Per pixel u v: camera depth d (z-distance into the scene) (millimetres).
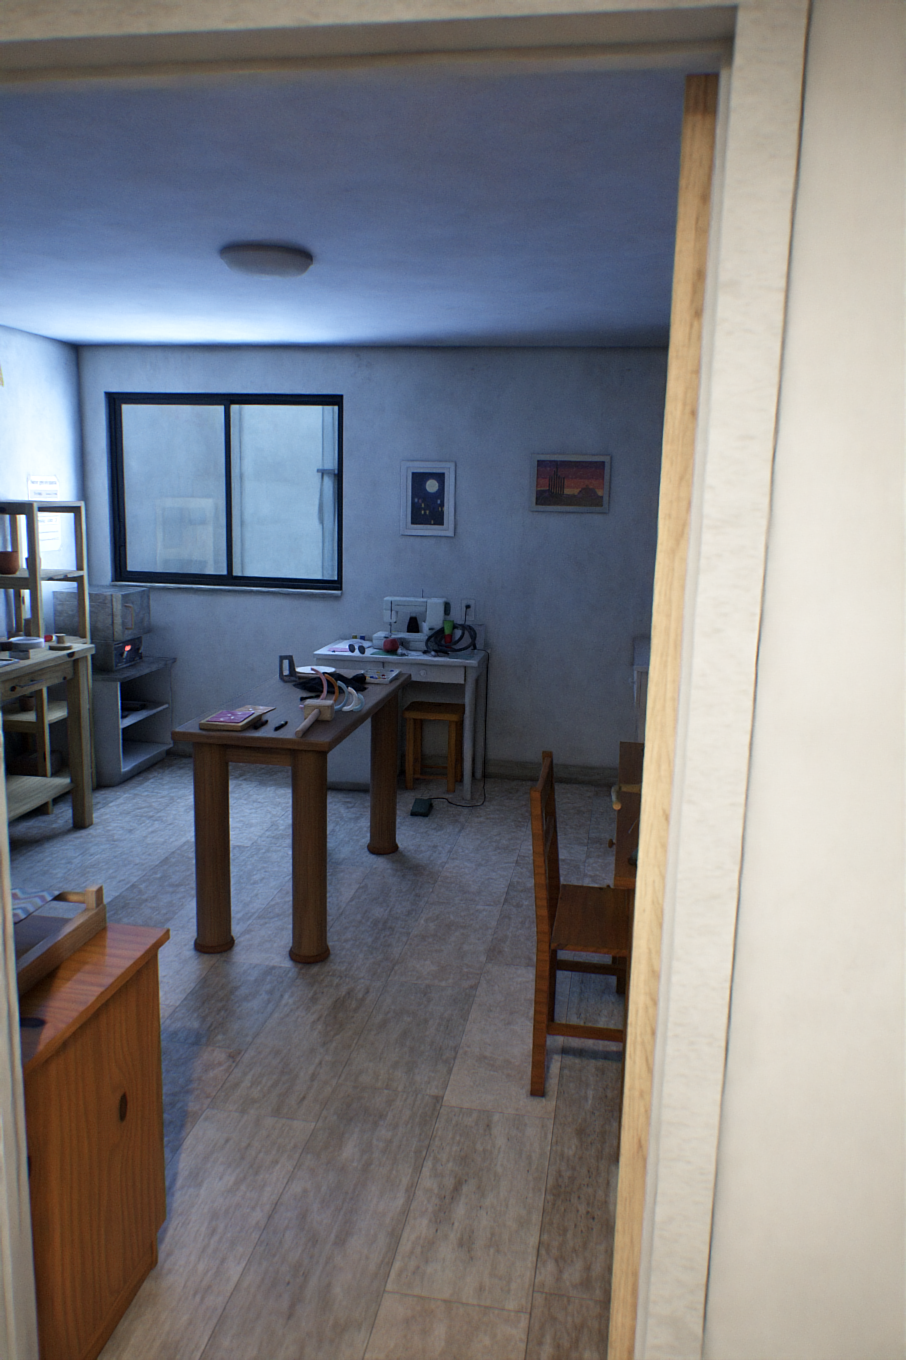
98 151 2357
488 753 5862
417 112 2060
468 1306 2081
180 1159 2509
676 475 1200
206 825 3521
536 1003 2755
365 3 1009
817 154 977
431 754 5920
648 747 1263
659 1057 1250
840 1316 1187
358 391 5619
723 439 1026
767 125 969
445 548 5693
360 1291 2113
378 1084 2843
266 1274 2152
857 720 1064
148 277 3818
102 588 5699
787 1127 1156
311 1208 2351
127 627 5538
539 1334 2017
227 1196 2384
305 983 3407
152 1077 2099
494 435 5539
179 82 1160
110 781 5519
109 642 5534
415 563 5736
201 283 3909
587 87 1910
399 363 5555
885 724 1060
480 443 5559
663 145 2220
